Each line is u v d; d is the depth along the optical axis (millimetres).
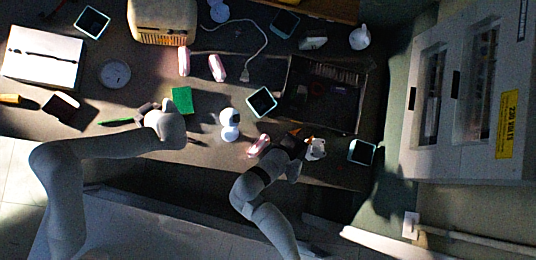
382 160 1689
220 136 1624
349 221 1895
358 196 1849
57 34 1448
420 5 1525
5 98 1442
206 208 2427
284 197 2533
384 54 1805
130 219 1532
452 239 1184
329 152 1718
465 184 1182
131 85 1564
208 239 1589
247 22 1680
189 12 1402
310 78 1719
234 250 1607
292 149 1263
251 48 1676
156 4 1378
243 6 1681
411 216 1401
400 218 1482
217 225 2285
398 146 1584
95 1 1557
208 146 1611
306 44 1642
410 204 1436
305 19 1736
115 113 1545
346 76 1700
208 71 1631
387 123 1702
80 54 1464
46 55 1404
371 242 1632
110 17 1565
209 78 1631
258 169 1179
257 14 1692
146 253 1536
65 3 1533
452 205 1221
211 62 1551
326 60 1744
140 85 1571
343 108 1742
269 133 1668
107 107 1540
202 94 1620
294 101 1632
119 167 2337
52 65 1437
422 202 1369
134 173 2353
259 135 1658
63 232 1038
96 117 1529
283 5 1085
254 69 1673
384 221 1588
